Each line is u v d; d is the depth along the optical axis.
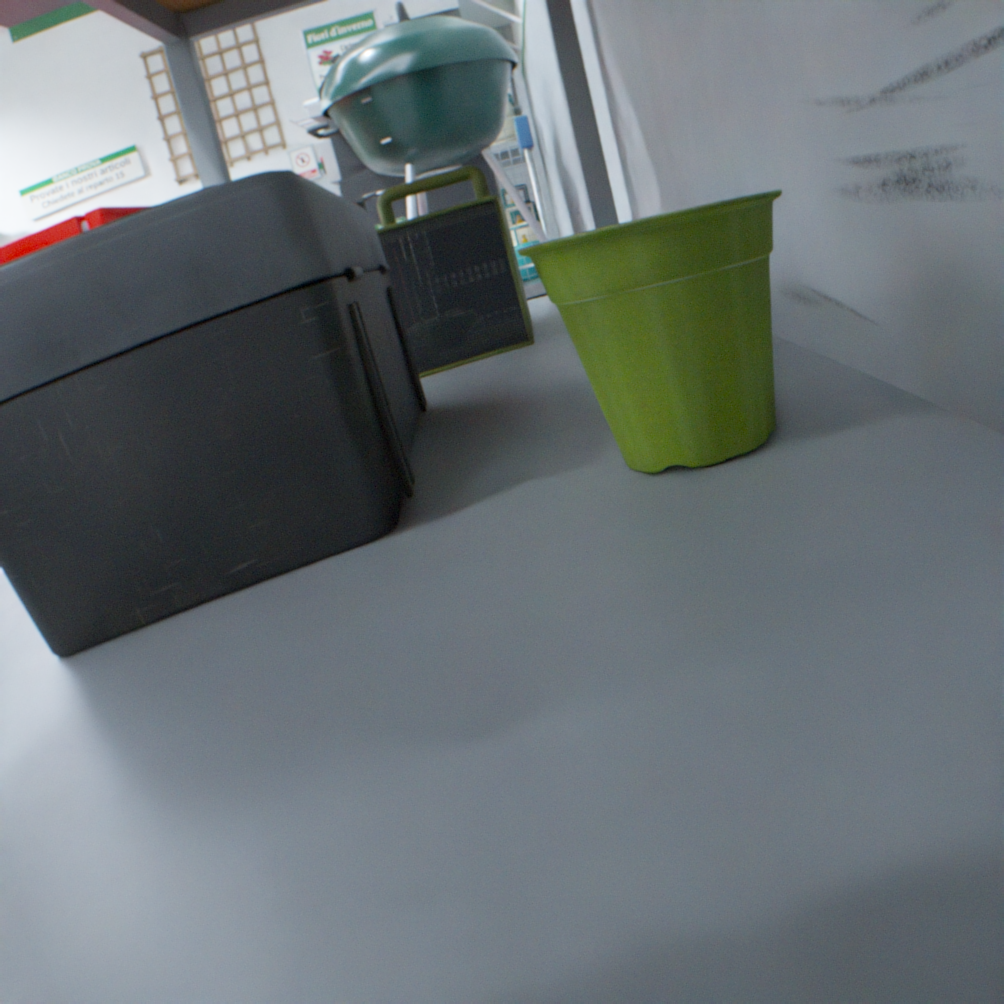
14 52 4.019
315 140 4.985
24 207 4.437
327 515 0.390
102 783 0.244
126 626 0.368
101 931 0.178
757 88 0.647
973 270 0.429
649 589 0.294
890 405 0.440
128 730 0.276
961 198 0.413
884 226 0.513
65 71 4.198
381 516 0.403
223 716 0.270
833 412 0.445
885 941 0.150
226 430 0.354
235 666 0.306
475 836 0.193
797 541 0.307
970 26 0.345
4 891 0.198
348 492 0.390
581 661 0.258
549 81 2.568
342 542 0.398
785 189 0.667
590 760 0.213
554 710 0.236
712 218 0.339
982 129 0.371
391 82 1.677
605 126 1.566
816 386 0.501
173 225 0.310
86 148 4.454
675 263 0.342
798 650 0.242
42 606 0.346
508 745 0.225
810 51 0.521
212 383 0.343
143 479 0.346
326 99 1.712
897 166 0.467
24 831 0.225
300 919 0.175
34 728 0.295
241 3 1.154
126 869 0.200
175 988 0.159
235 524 0.373
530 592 0.311
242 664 0.307
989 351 0.444
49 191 4.461
